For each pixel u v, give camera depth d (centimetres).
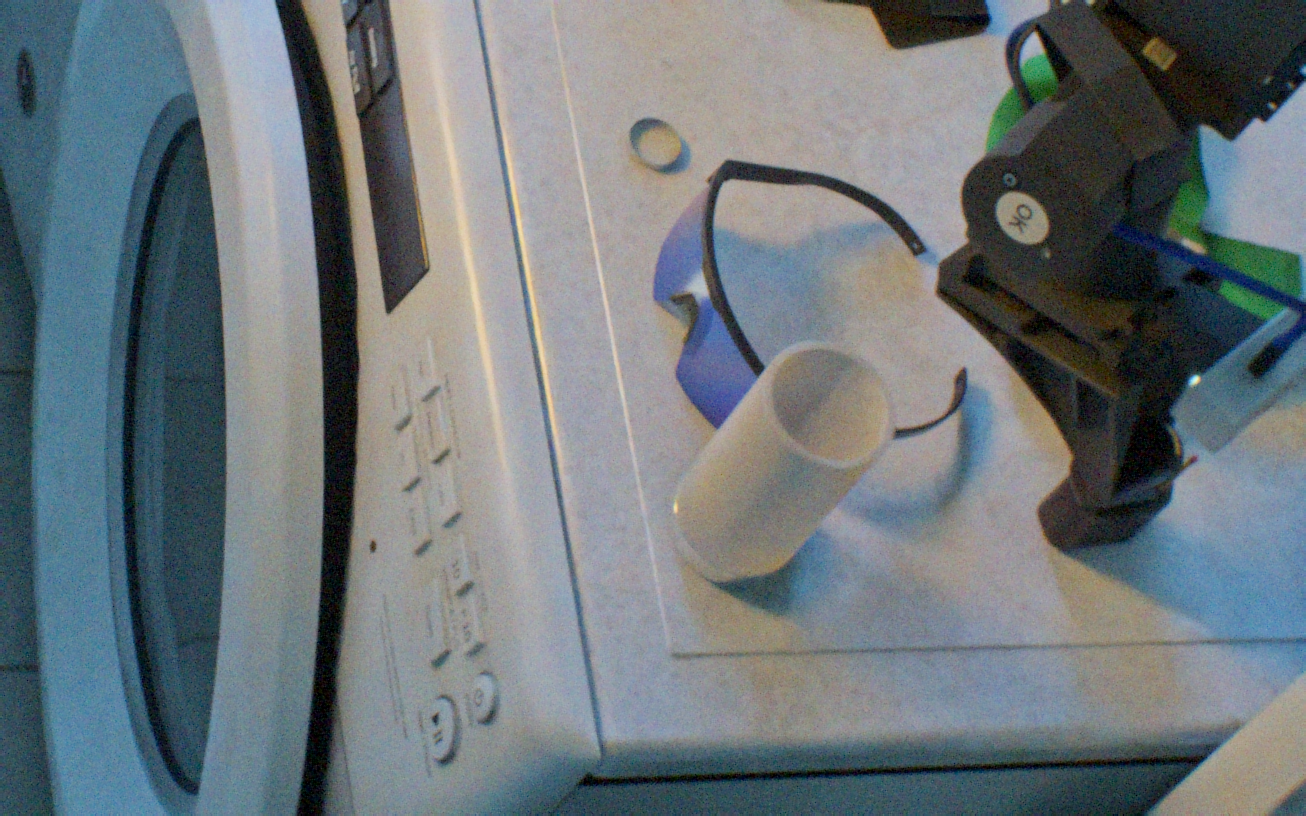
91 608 192.1
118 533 191.7
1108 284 125.6
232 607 144.7
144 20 173.3
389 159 143.5
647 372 135.3
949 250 143.5
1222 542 139.0
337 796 143.6
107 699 187.5
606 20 145.2
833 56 147.9
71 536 195.3
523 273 136.8
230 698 145.0
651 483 132.3
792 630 130.4
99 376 194.1
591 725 125.4
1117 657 134.3
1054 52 120.6
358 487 143.1
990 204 118.0
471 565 132.0
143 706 184.0
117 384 192.7
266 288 143.2
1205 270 117.5
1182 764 136.8
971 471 137.3
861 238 142.5
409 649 136.6
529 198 138.6
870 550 133.6
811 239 141.7
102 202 190.4
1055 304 125.9
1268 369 121.3
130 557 190.5
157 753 179.8
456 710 131.8
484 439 132.4
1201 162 149.3
